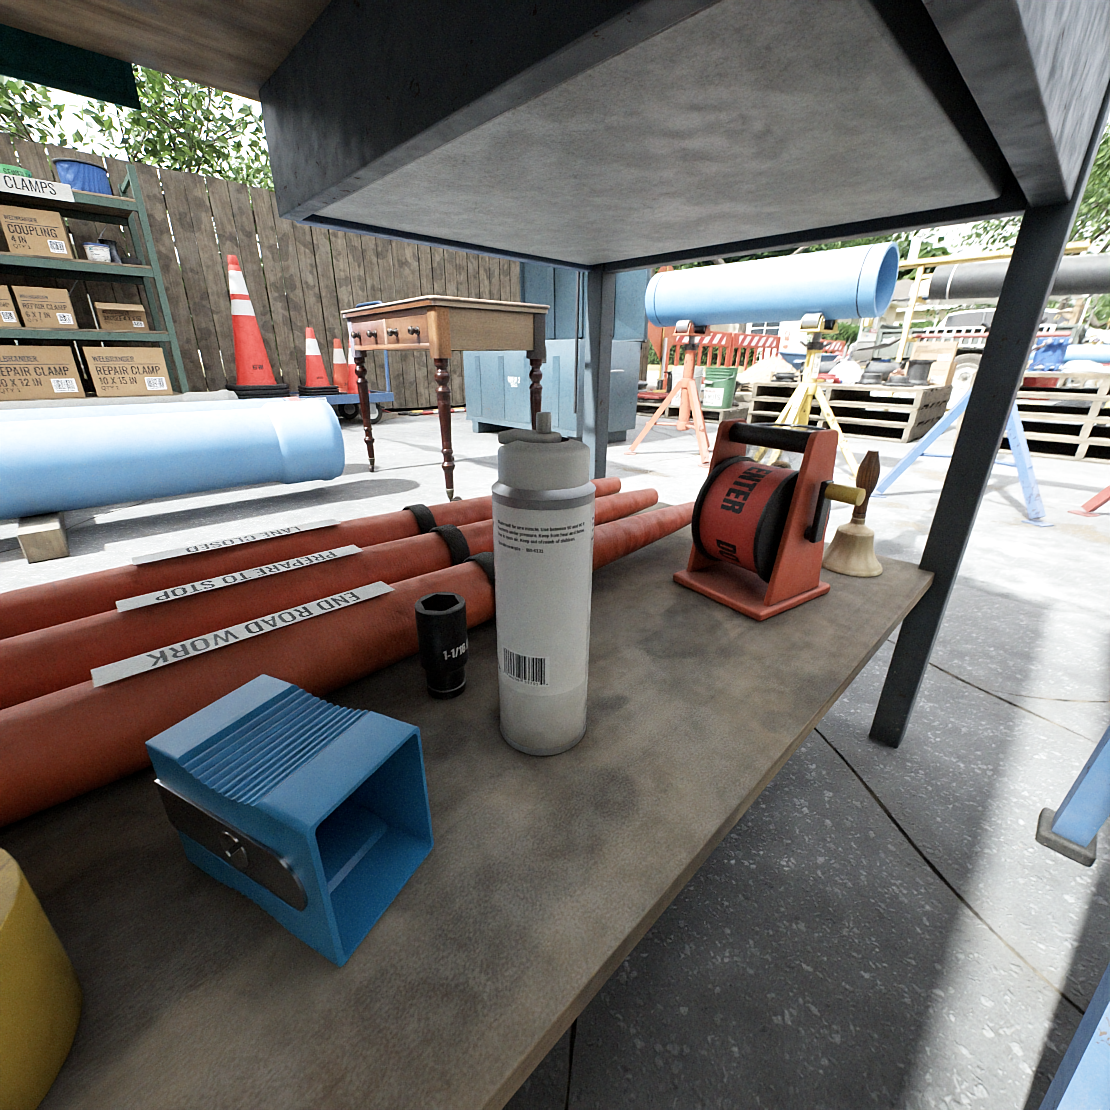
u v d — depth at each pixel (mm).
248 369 3741
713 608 570
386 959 236
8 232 2772
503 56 294
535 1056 210
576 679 343
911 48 289
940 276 1926
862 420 3722
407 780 275
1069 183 474
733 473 575
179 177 3607
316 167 494
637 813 312
